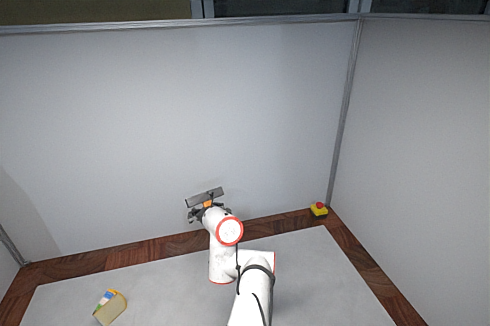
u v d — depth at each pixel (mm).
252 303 491
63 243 1200
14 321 978
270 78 1060
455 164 748
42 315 994
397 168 961
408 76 857
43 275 1146
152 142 1069
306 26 995
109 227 1219
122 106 973
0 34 787
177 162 1142
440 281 854
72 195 1096
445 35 722
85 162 1041
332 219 1400
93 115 963
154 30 880
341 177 1332
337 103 1196
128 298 1044
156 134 1057
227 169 1223
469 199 725
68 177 1054
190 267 1162
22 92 873
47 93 892
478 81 660
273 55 1018
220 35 937
